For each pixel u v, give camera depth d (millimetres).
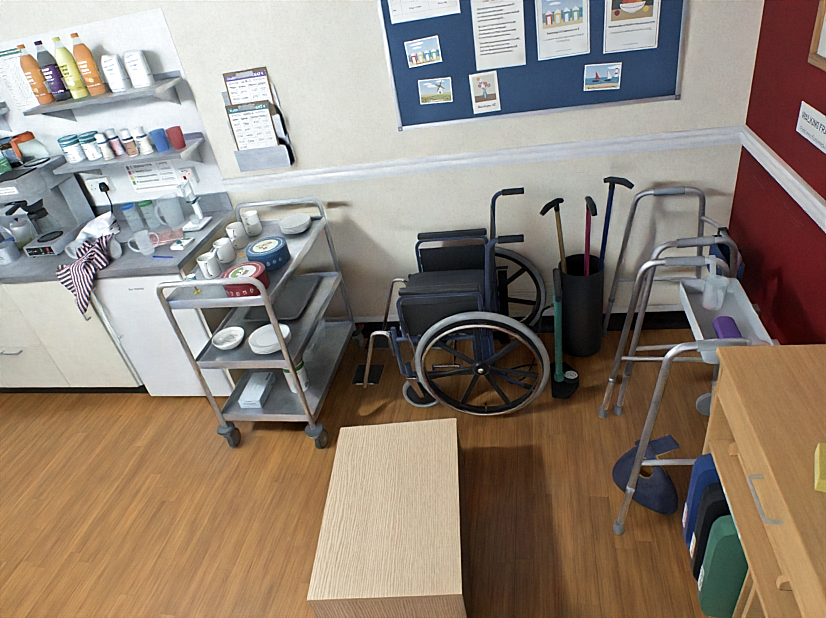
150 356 2999
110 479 2753
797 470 1160
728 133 2387
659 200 2623
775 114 2058
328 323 3194
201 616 2075
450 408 2770
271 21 2457
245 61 2579
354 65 2507
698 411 2485
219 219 2945
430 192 2802
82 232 2985
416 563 1723
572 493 2249
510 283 3029
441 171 2728
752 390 1363
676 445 1887
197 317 2773
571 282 2681
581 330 2816
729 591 1602
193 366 2481
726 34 2186
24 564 2405
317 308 2745
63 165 2867
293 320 2691
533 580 1980
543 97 2435
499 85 2438
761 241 2249
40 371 3228
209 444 2845
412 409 2809
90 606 2183
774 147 2082
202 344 2875
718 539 1504
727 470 1576
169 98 2662
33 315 2959
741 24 2157
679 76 2288
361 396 2956
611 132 2483
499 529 2171
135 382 3132
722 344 1587
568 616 1856
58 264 2815
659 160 2516
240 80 2624
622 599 1871
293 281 3010
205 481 2639
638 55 2275
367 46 2450
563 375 2761
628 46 2261
